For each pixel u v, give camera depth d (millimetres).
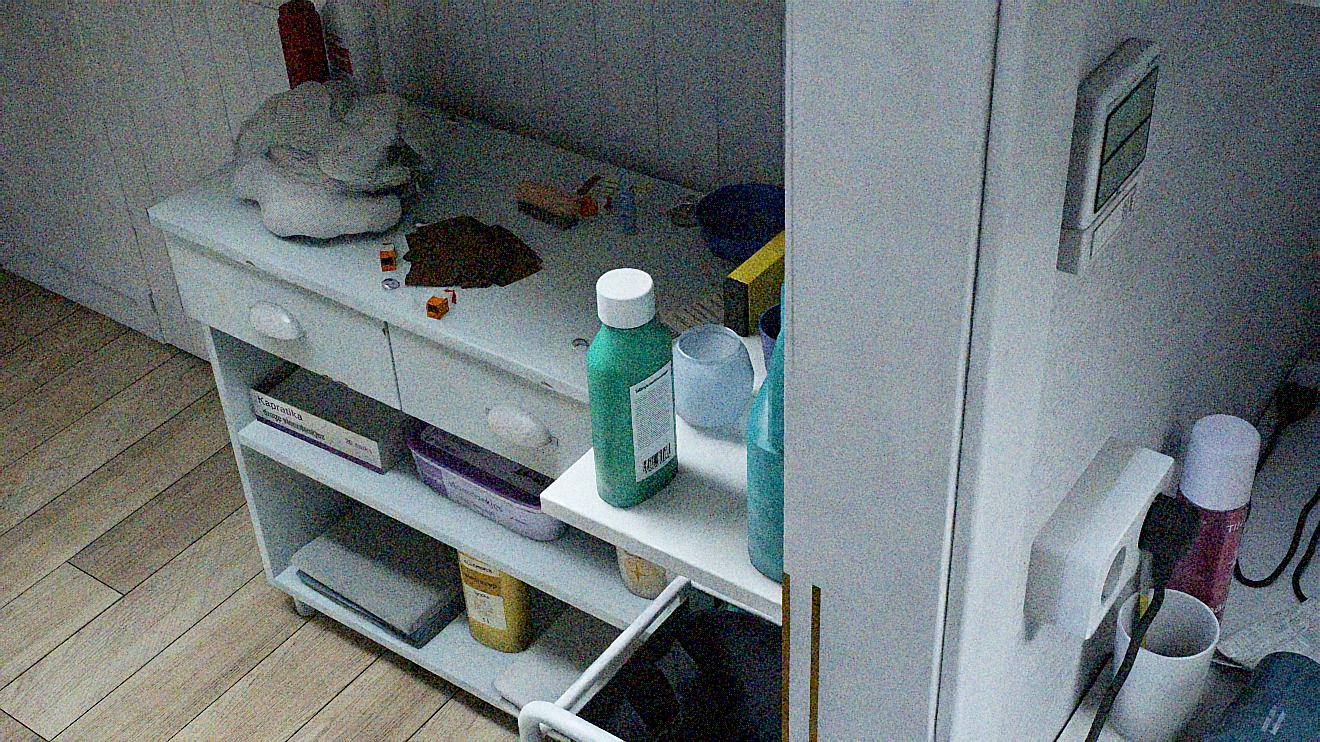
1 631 2488
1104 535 990
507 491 2027
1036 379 839
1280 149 1222
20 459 2827
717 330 1772
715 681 1642
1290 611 1304
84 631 2482
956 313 762
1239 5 991
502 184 2048
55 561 2612
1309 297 1542
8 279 3302
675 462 1170
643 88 2037
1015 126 698
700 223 1840
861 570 896
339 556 2388
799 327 827
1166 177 977
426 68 2258
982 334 767
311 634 2456
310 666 2403
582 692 1476
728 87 1954
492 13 2125
